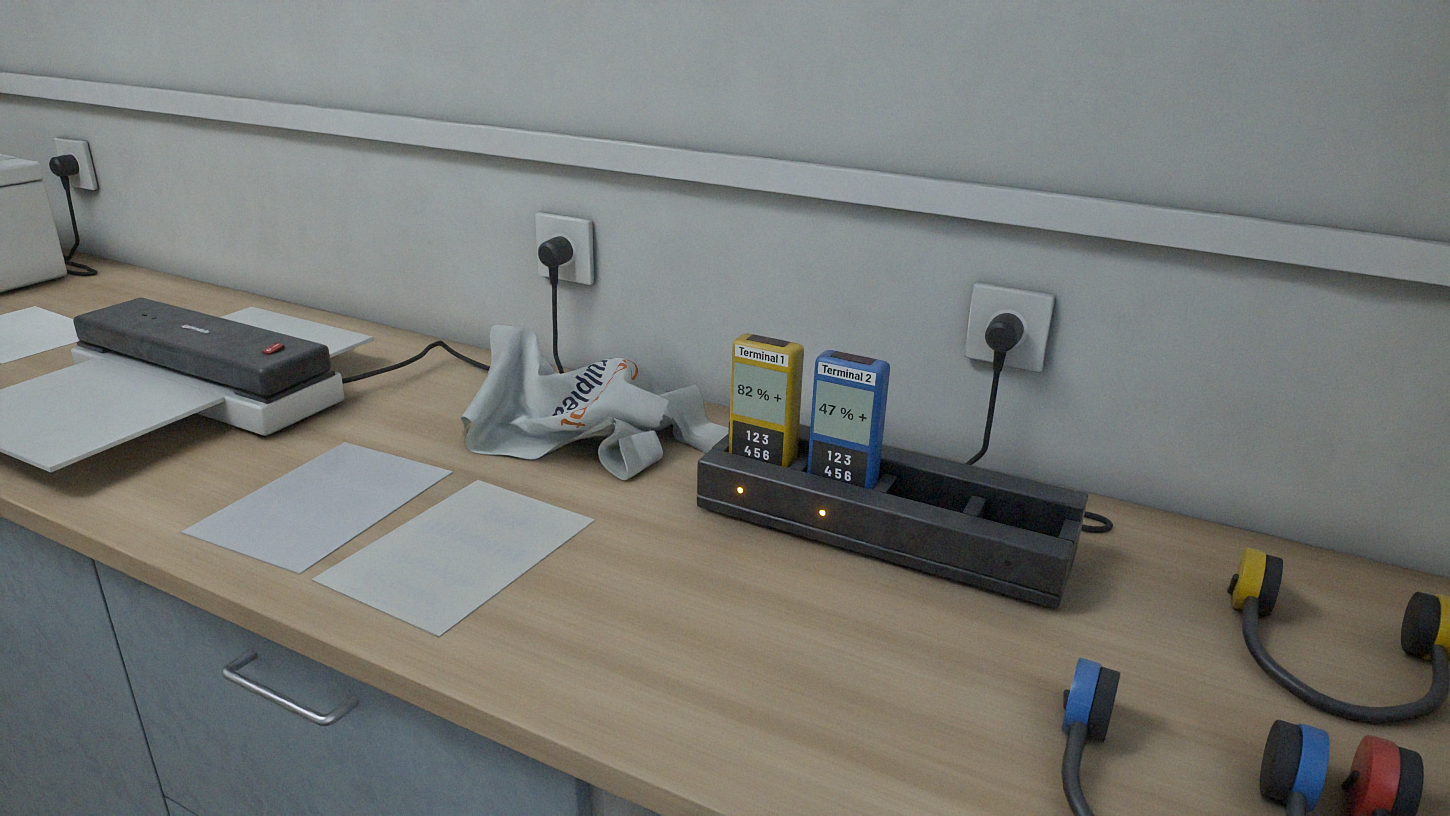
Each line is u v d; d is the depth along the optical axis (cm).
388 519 95.5
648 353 125.7
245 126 145.1
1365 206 83.9
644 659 77.4
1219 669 78.0
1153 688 75.8
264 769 95.9
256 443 109.5
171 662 96.9
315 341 126.9
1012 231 98.8
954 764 68.0
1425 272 82.1
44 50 161.3
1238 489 97.6
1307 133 83.9
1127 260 94.7
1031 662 78.3
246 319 133.8
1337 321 88.1
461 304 137.8
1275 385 92.5
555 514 97.1
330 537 92.0
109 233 171.3
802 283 111.9
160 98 149.1
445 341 140.3
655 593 85.6
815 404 91.7
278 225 149.7
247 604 82.3
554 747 69.3
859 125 102.1
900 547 88.9
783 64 103.5
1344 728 72.1
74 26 155.4
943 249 102.8
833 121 103.2
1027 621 83.3
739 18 103.9
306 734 89.4
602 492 101.6
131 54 151.3
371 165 136.1
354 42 129.5
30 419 103.6
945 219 101.5
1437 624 77.1
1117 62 88.8
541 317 131.8
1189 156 88.9
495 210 128.8
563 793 74.2
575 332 130.0
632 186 117.7
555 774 73.8
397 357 134.2
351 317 148.5
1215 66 85.3
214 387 112.6
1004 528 85.8
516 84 120.0
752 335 94.3
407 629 80.0
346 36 129.8
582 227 121.7
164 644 96.2
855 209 105.7
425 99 127.5
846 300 110.1
